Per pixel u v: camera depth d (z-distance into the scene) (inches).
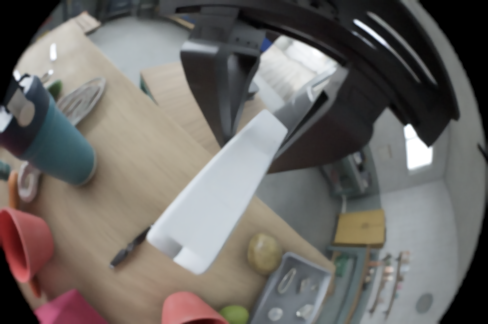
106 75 6.49
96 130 6.14
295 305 12.30
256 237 9.82
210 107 2.57
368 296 40.75
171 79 14.95
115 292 4.49
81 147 3.83
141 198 7.51
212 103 2.43
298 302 12.69
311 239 72.17
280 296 11.38
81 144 3.82
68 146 2.74
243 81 2.86
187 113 15.46
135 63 36.20
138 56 36.99
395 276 33.84
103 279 4.35
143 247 6.79
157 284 6.45
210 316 4.60
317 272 15.81
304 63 182.49
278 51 125.14
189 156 9.98
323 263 17.52
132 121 7.88
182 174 9.42
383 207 74.44
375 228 62.45
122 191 6.86
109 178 6.46
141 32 37.53
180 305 5.21
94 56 5.30
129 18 31.61
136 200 7.29
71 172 3.40
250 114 21.48
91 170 5.18
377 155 66.99
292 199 68.14
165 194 8.47
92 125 5.93
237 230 10.81
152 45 41.23
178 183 9.13
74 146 3.20
